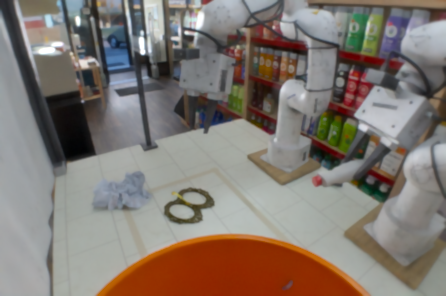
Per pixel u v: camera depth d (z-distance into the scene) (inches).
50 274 36.27
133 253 20.55
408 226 17.89
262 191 28.13
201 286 10.11
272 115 69.25
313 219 24.00
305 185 28.95
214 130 42.61
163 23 221.20
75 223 23.39
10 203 15.71
